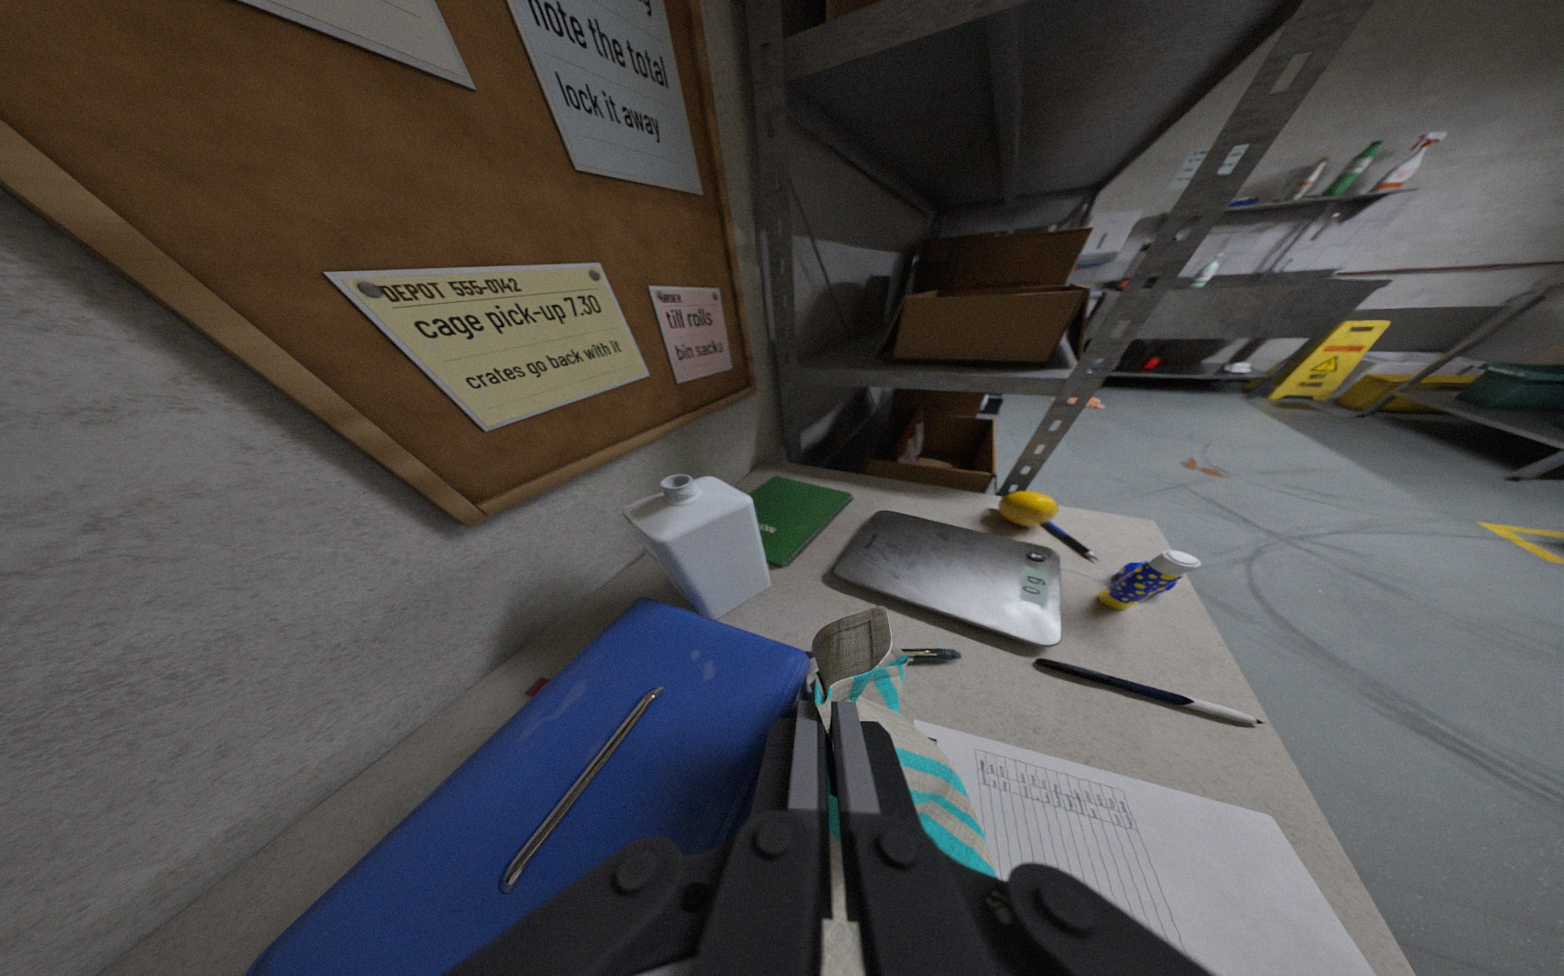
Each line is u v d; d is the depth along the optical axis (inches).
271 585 7.67
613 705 8.55
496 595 12.15
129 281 5.30
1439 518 51.25
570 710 8.51
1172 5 11.88
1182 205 11.49
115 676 6.42
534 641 13.48
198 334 6.03
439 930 5.61
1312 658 34.70
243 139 5.60
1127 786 8.68
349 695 9.51
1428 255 82.41
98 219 4.82
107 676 6.35
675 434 17.36
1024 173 31.05
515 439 10.60
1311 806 8.19
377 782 9.72
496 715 11.12
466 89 7.45
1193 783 8.67
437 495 9.20
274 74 5.64
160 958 7.22
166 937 7.47
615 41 9.39
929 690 11.00
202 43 5.11
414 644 10.47
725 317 17.04
